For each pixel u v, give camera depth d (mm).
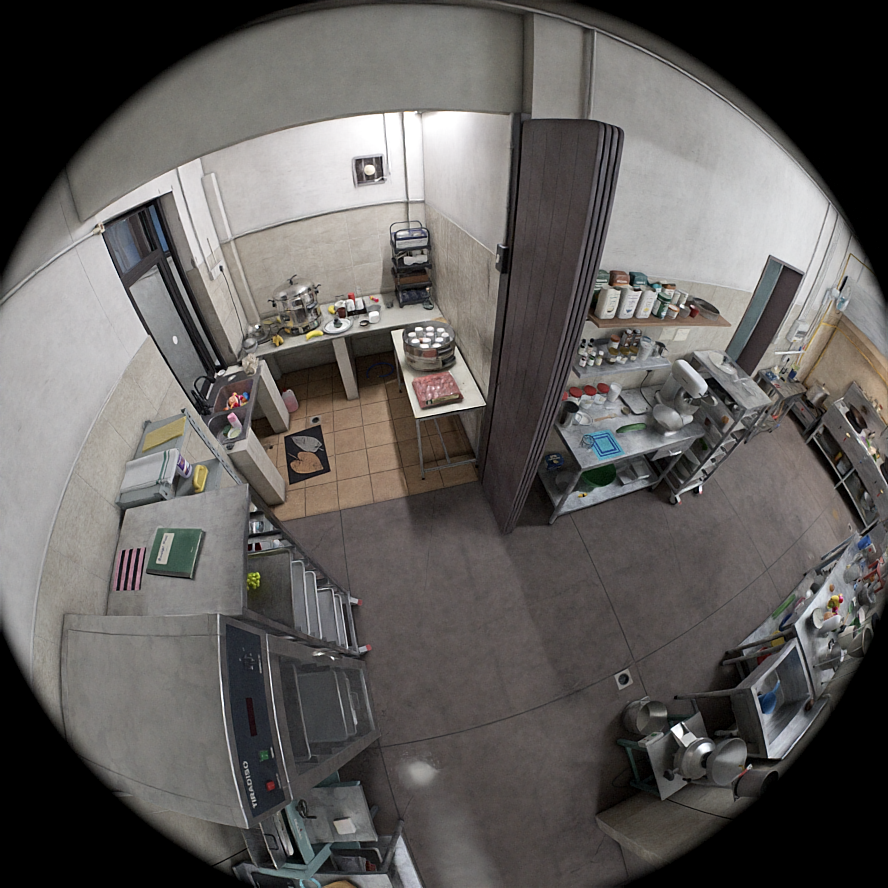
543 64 610
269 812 374
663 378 2231
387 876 559
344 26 438
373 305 3042
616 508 2551
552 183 827
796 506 2364
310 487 2751
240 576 794
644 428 1934
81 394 775
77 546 658
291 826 650
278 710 655
